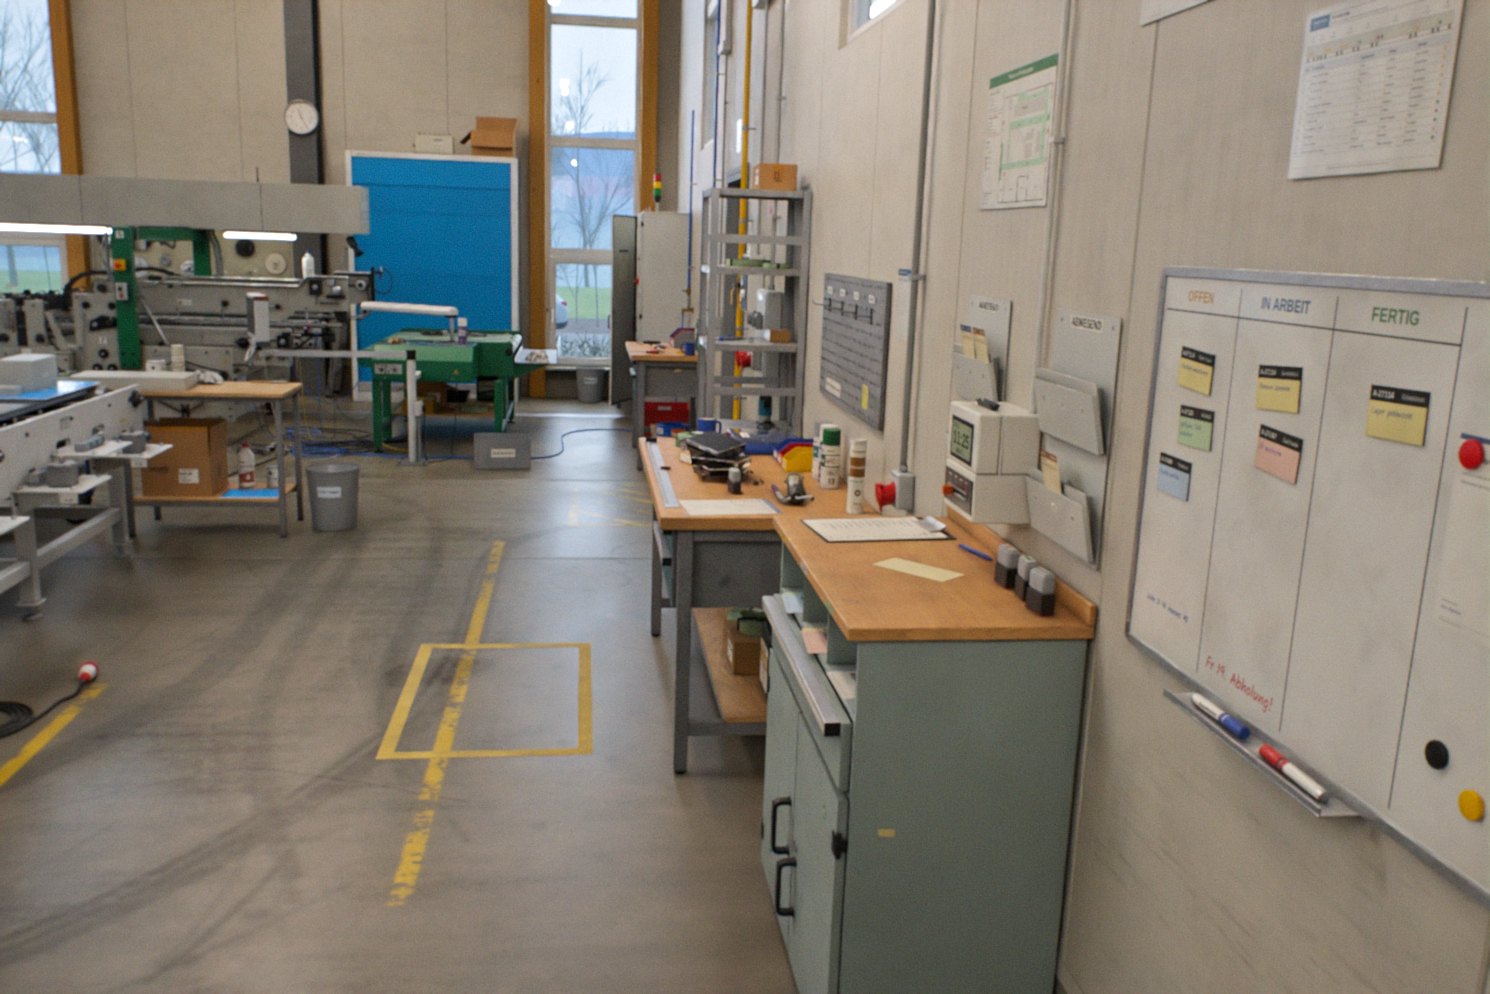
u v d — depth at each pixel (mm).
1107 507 2191
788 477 4137
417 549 6552
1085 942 2274
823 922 2383
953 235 3119
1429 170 1362
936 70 3280
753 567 3847
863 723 2219
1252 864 1710
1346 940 1500
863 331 4034
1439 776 1315
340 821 3524
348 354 8672
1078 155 2331
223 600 5546
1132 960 2080
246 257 12194
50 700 4329
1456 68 1320
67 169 11716
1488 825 1243
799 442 4693
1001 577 2465
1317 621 1535
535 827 3531
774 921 3087
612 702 4499
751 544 3830
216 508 7325
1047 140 2476
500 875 3260
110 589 5650
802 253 5087
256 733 4112
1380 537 1415
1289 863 1621
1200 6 1871
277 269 12240
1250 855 1716
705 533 3757
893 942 2323
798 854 2662
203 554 6301
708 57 9790
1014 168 2665
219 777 3776
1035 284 2548
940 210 3234
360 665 4786
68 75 11545
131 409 6198
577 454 9566
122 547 6199
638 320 11072
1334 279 1500
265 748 3997
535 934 2991
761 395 5192
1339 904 1514
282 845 3376
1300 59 1608
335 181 12188
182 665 4717
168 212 10177
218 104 11898
